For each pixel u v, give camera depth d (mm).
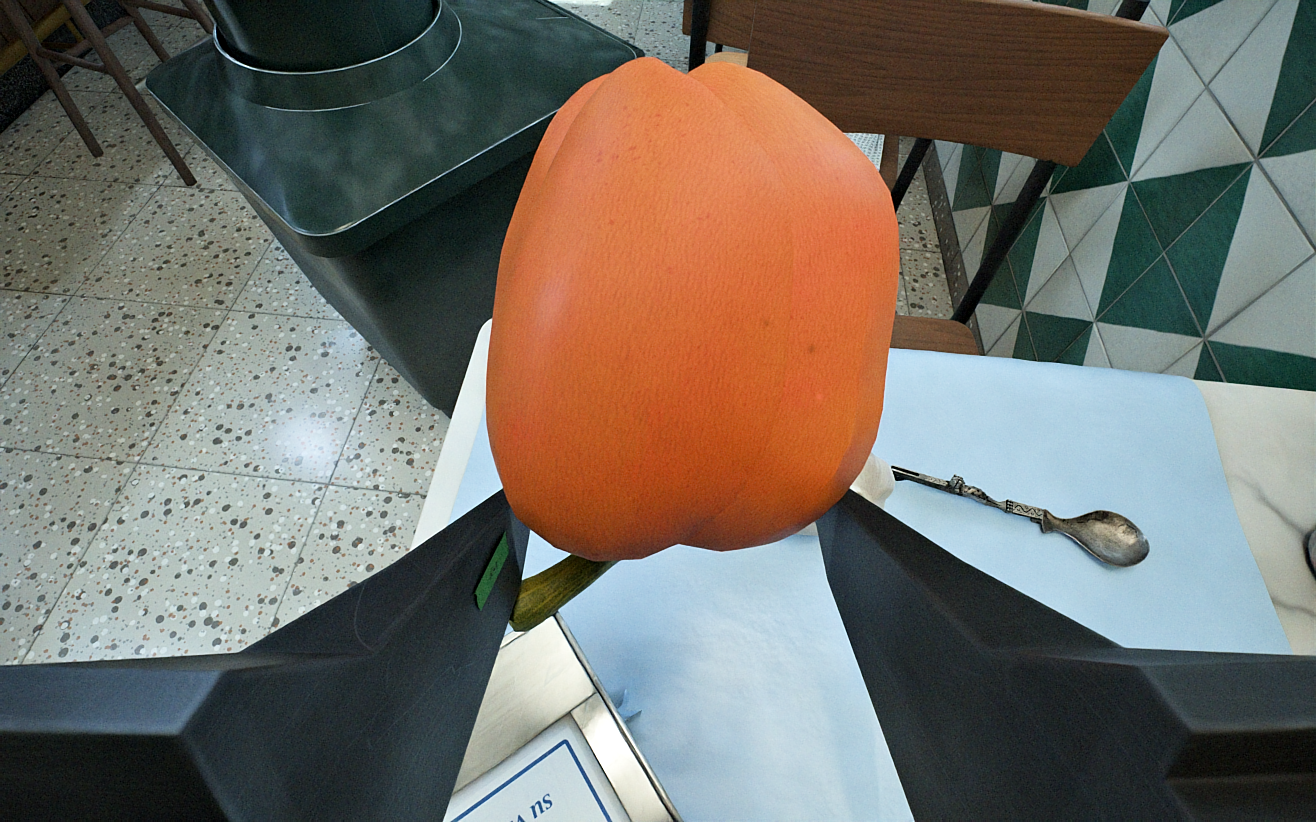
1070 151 645
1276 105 659
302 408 1249
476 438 396
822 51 597
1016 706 64
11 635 997
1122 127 910
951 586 82
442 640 87
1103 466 396
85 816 50
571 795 220
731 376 81
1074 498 384
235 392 1265
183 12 1523
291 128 729
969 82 617
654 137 80
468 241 899
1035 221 1125
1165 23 837
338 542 1102
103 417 1224
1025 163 1179
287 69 719
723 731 310
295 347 1331
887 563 91
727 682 322
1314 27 621
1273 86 664
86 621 1014
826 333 85
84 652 988
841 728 312
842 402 88
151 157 1661
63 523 1103
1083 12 545
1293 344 618
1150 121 852
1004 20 563
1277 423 420
